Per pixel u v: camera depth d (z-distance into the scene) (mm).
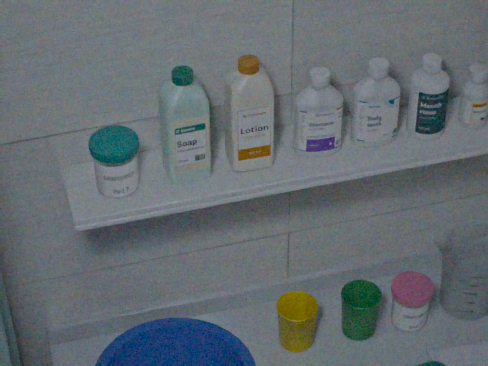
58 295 1995
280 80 1831
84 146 1809
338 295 2140
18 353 1859
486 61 1921
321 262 2120
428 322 2084
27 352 2064
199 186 1778
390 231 2118
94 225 1718
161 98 1708
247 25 1748
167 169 1776
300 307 2044
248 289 2099
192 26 1722
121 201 1753
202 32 1734
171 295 2069
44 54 1682
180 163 1750
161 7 1687
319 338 2059
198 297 2084
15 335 2029
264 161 1794
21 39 1655
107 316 2050
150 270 2016
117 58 1722
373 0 1780
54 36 1667
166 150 1750
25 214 1862
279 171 1803
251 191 1760
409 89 1915
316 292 2146
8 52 1663
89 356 2031
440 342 2046
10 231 1876
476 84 1833
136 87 1765
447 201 2110
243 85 1703
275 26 1763
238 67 1706
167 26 1710
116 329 2069
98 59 1714
